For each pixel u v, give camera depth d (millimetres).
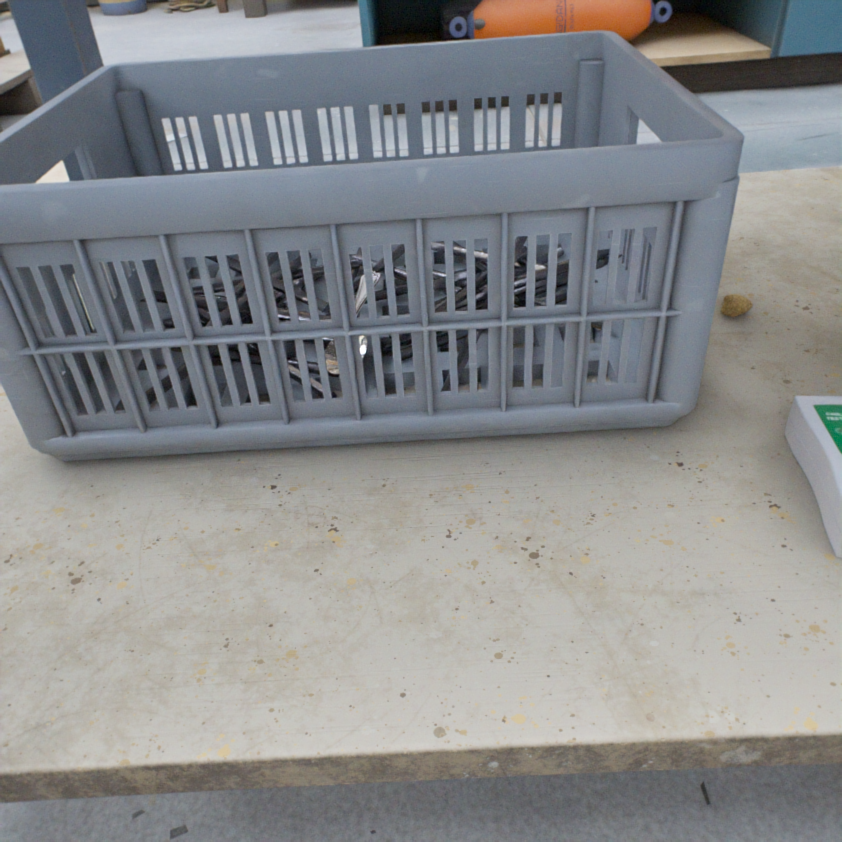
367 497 422
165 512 422
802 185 760
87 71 696
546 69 599
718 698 310
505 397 433
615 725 303
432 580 370
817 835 478
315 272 599
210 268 664
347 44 2755
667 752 303
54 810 521
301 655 339
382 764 306
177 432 443
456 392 437
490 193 362
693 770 515
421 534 396
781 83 1911
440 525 401
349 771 308
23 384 422
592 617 346
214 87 603
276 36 2979
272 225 369
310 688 325
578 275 395
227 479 442
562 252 628
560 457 440
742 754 305
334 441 457
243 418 446
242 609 363
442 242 658
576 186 360
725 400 475
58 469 460
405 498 419
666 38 1993
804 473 416
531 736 301
